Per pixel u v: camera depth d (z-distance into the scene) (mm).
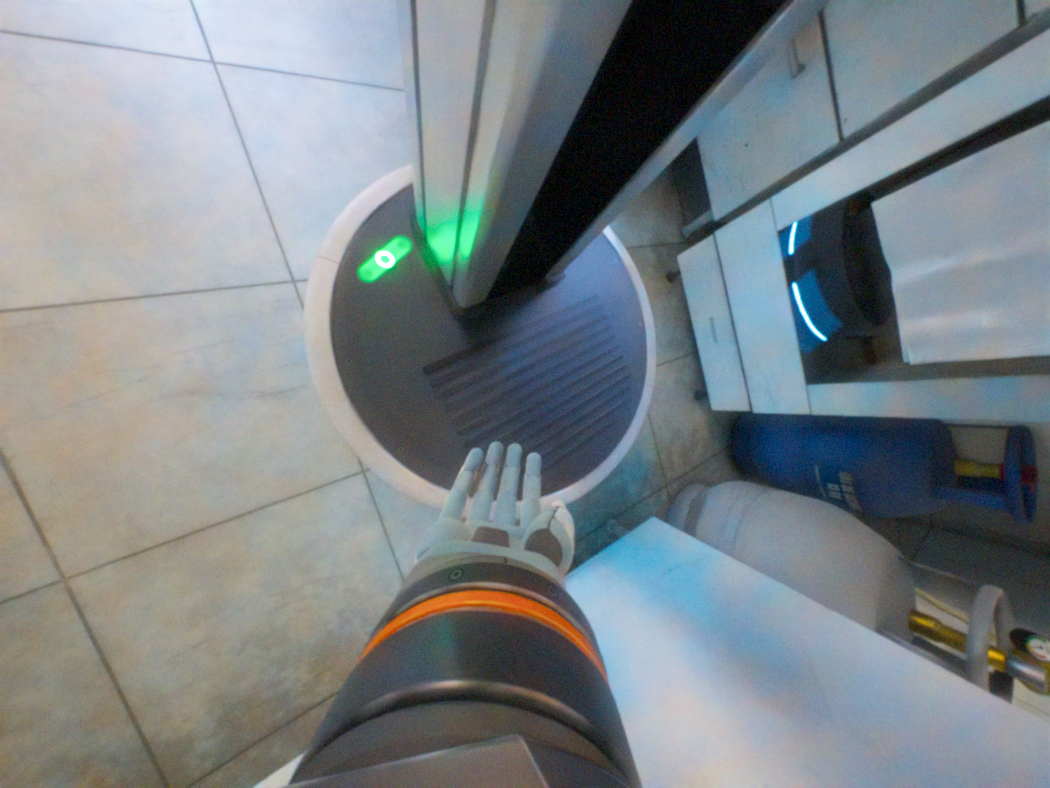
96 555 352
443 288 268
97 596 352
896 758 213
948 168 322
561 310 348
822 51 474
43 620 334
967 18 361
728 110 612
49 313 341
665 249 803
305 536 441
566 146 225
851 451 618
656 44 146
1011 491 475
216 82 410
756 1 113
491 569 56
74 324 349
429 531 106
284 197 441
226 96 415
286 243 440
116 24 370
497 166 109
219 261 407
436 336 286
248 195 422
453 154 134
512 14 71
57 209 346
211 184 405
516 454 222
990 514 720
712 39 128
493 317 312
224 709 397
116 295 365
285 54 446
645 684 305
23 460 331
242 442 413
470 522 147
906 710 235
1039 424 625
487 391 306
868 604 426
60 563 340
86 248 355
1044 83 290
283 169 441
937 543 763
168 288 385
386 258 266
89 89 359
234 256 414
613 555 509
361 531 473
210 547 396
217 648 396
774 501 580
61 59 350
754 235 555
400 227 274
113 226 365
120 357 365
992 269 317
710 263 656
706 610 364
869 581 435
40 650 332
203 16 406
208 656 392
